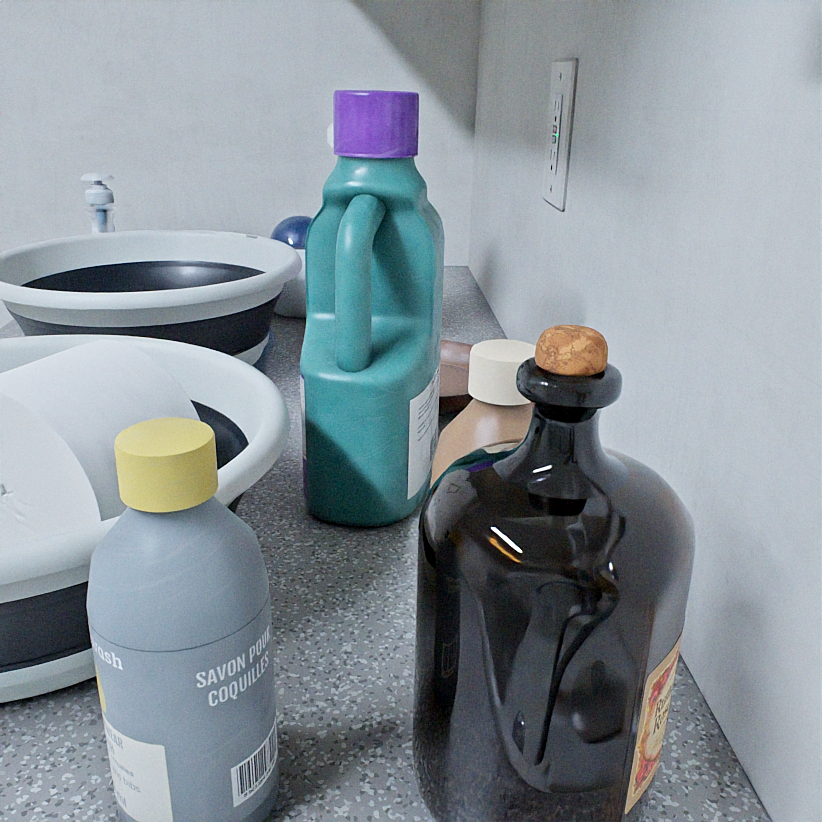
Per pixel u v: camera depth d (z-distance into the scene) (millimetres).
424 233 550
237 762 319
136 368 498
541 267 822
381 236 553
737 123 392
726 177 404
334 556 544
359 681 433
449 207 1352
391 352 551
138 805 320
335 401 541
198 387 576
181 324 748
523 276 913
